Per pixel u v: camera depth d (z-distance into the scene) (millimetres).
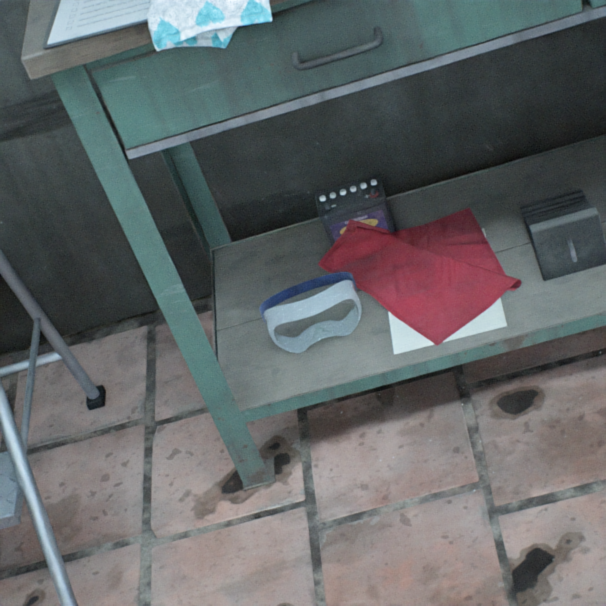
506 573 2092
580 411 2280
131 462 2502
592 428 2247
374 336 2309
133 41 1831
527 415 2307
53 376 2746
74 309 2787
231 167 2612
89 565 2348
